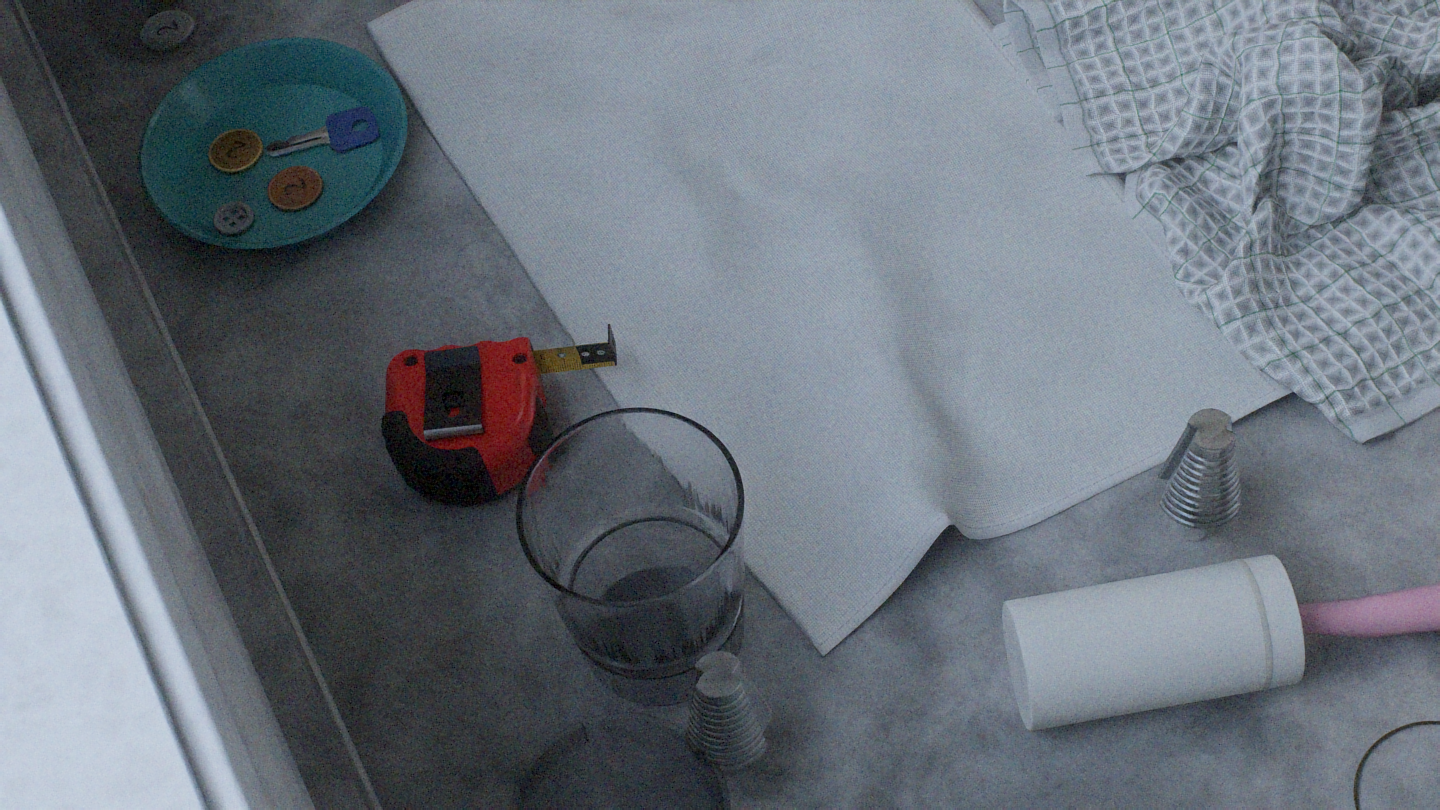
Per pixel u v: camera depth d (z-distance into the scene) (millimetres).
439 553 875
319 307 945
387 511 887
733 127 978
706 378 906
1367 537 848
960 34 999
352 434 909
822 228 930
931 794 805
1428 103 943
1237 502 820
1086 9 965
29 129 932
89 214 904
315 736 770
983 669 830
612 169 962
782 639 843
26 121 934
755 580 858
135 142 1003
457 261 953
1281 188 919
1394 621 806
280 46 1002
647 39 997
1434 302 899
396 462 870
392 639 856
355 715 840
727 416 896
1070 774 805
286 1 1043
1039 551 855
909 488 839
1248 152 895
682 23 1000
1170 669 783
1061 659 781
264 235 963
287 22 1036
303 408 917
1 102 642
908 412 864
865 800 806
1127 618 785
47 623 504
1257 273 890
